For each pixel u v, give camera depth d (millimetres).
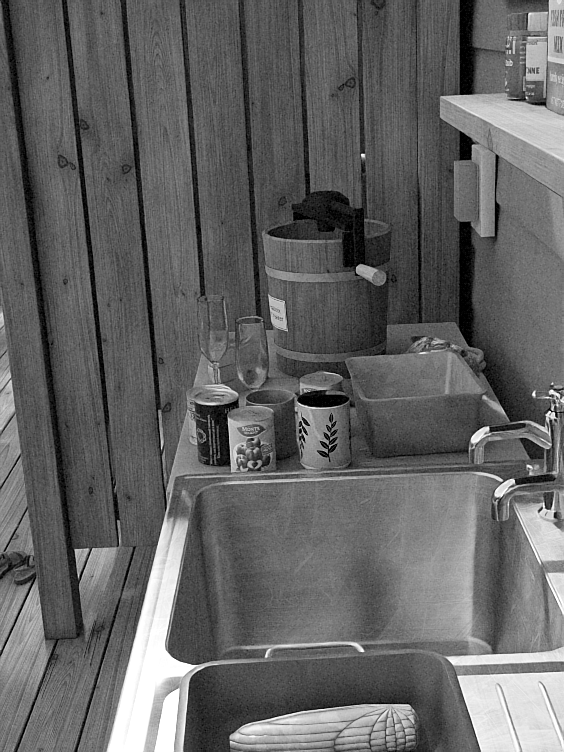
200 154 2652
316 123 2629
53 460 2859
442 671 1099
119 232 2711
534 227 1978
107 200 2687
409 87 2603
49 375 2825
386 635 1780
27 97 2613
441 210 2657
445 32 2531
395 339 2557
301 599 1763
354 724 1039
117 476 2910
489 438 1502
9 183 2640
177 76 2597
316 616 1771
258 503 1720
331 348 2268
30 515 2907
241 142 2643
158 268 2738
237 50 2578
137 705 1160
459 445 1878
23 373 2787
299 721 1044
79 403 2848
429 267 2700
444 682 1090
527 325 2113
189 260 2732
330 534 1733
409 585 1756
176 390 2836
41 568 2955
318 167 2661
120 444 2882
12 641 3022
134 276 2745
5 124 2598
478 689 1170
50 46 2577
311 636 1781
